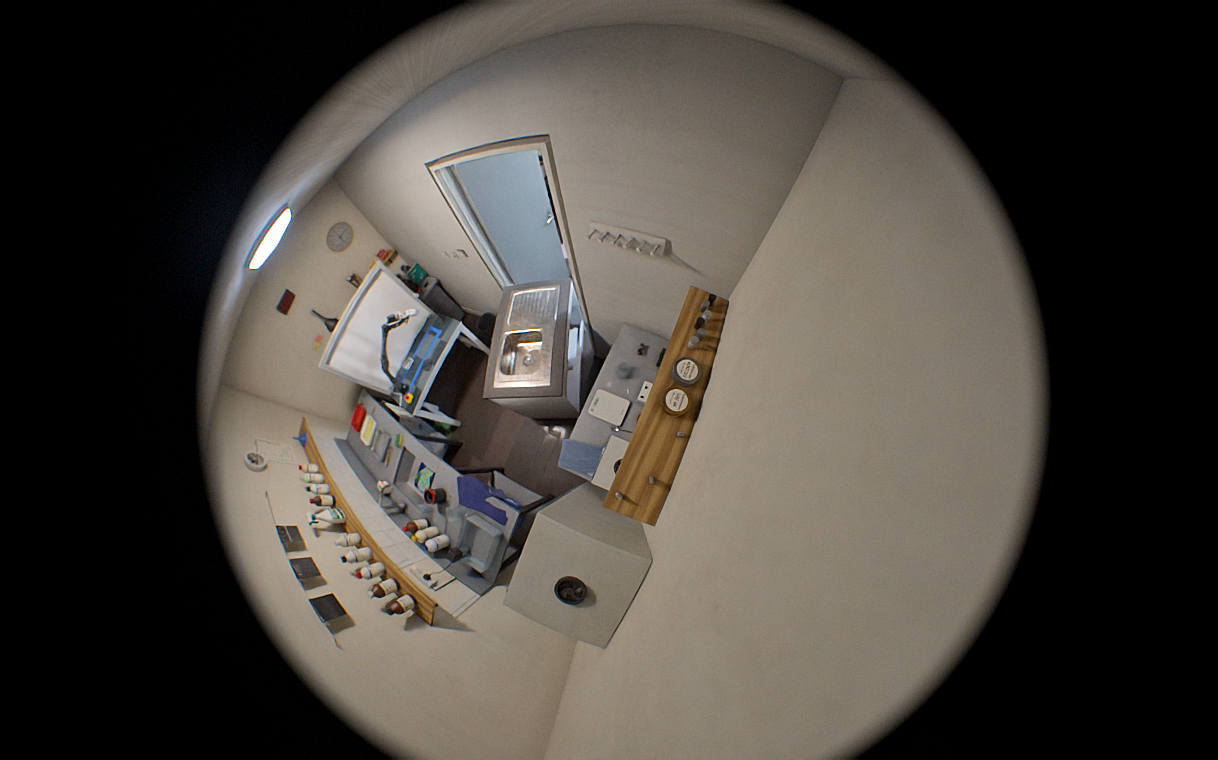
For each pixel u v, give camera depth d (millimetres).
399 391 1538
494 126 432
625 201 726
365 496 1014
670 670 198
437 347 1705
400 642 345
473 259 1440
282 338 589
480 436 2262
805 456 215
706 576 292
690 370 840
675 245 857
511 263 1639
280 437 514
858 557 93
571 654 804
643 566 565
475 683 379
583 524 672
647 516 758
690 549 400
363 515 850
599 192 714
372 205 831
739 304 771
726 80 192
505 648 667
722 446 491
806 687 50
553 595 537
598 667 424
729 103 257
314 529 418
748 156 391
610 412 1432
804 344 287
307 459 700
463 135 451
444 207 912
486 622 783
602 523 760
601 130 450
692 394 866
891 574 59
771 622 132
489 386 1508
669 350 911
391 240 1347
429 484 1431
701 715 93
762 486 278
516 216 1401
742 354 577
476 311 2552
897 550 64
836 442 173
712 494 432
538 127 451
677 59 168
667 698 151
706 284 995
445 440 1934
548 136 544
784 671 78
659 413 849
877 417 128
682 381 829
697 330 935
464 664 448
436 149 495
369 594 401
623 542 644
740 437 417
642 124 404
